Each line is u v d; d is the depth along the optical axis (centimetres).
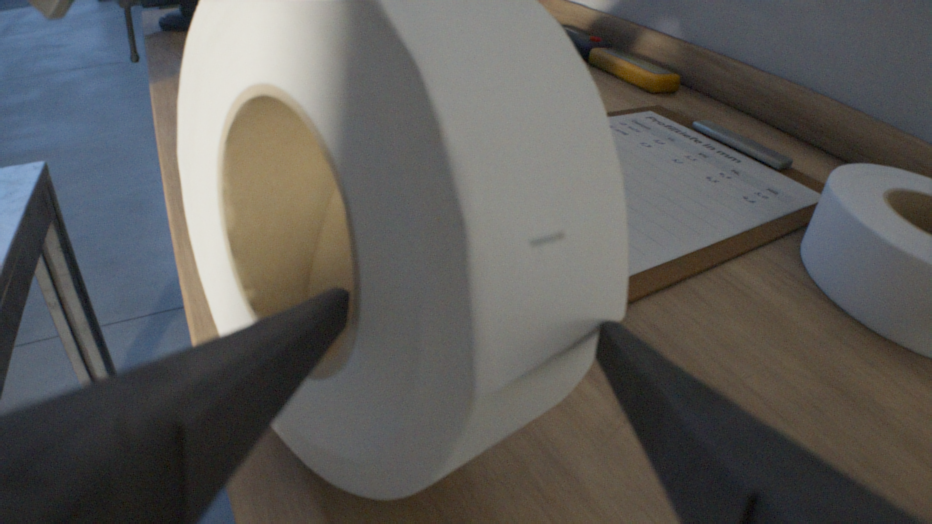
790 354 28.0
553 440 22.7
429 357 11.8
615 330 12.6
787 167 48.1
